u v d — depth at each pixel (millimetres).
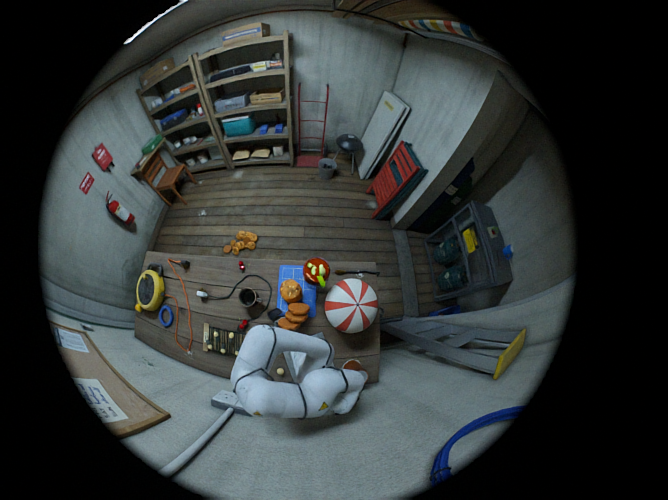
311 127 2036
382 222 1905
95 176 528
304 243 1766
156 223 1719
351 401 257
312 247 1749
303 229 1834
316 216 1908
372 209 1979
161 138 1291
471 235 1009
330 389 239
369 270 773
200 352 576
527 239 501
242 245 1676
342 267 778
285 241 1770
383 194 1641
